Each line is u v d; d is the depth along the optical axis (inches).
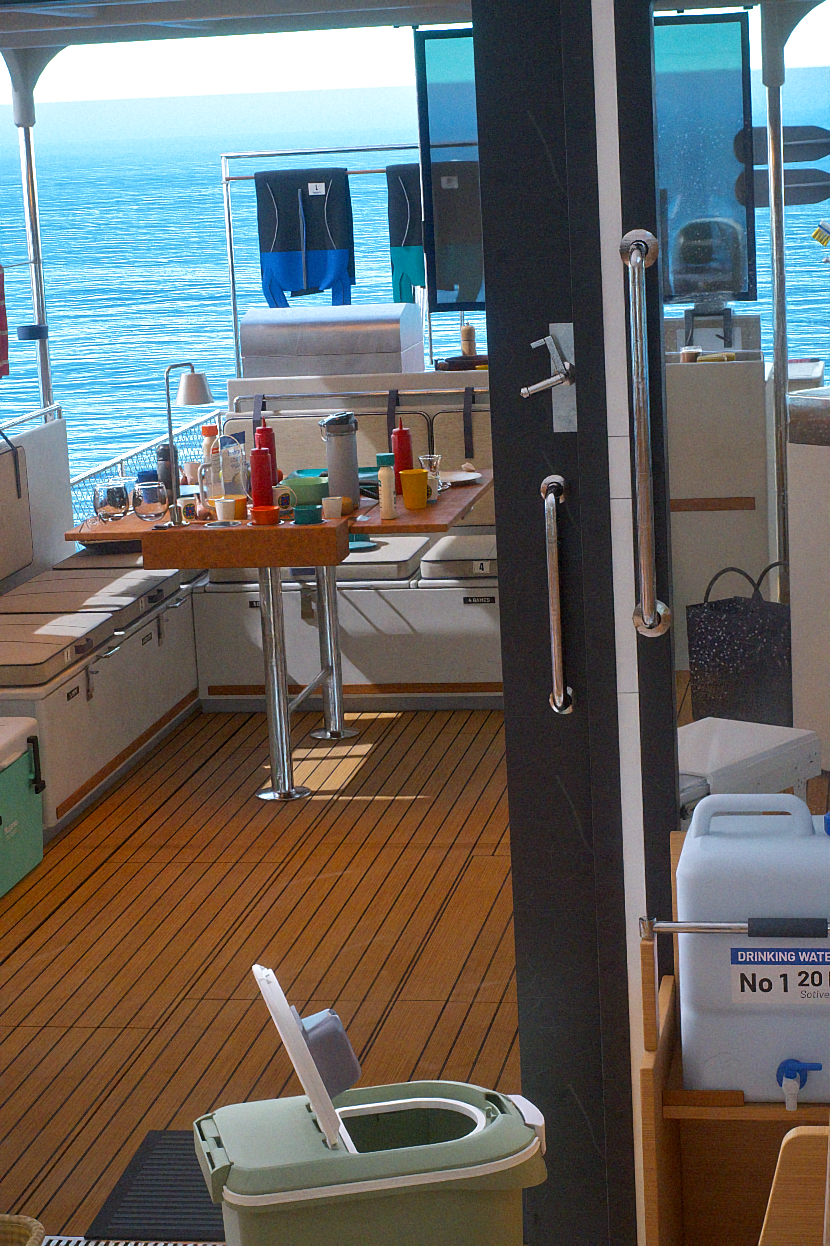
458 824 253.58
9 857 237.63
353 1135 140.74
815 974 130.06
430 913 225.57
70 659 260.25
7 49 311.31
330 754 284.57
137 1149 175.89
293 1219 130.70
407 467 274.29
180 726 301.84
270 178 391.65
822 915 129.40
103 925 227.07
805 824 132.90
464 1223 132.78
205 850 249.12
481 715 299.34
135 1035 198.83
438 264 314.39
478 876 235.73
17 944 222.96
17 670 251.76
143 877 241.14
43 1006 206.61
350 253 393.85
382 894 231.88
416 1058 190.72
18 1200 168.88
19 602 283.34
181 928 225.04
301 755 284.82
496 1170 131.87
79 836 256.50
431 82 310.18
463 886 232.90
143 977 212.46
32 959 218.65
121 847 251.73
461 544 306.11
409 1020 198.88
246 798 267.72
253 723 301.40
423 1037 195.02
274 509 252.10
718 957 130.80
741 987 130.89
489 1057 190.21
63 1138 179.02
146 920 227.87
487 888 231.91
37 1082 189.95
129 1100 185.46
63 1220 165.38
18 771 239.59
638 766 140.31
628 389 136.64
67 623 269.63
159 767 282.79
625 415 136.62
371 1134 140.94
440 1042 193.85
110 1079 189.80
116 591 287.07
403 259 390.48
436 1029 196.67
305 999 205.01
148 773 280.39
